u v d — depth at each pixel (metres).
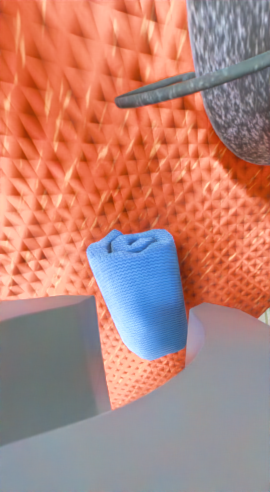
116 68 0.102
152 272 0.134
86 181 0.124
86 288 0.171
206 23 0.085
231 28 0.080
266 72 0.078
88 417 0.077
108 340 0.216
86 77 0.101
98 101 0.106
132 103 0.084
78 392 0.069
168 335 0.176
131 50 0.101
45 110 0.103
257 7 0.072
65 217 0.132
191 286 0.212
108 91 0.105
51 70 0.098
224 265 0.208
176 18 0.101
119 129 0.114
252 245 0.203
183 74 0.104
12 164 0.110
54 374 0.056
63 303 0.059
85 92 0.104
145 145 0.122
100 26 0.096
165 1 0.098
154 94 0.078
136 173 0.130
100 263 0.125
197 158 0.136
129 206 0.142
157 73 0.107
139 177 0.132
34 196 0.120
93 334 0.080
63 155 0.113
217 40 0.085
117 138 0.116
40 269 0.146
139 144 0.121
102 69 0.102
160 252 0.129
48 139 0.109
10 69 0.096
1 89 0.097
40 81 0.099
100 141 0.115
